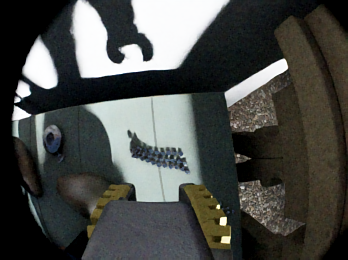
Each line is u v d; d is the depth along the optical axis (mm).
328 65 117
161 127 243
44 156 185
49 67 178
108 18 139
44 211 165
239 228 247
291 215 207
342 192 103
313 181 134
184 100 258
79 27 133
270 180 275
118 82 316
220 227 72
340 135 110
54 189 182
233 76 379
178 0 139
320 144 126
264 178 292
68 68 205
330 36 101
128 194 103
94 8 114
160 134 242
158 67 292
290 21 129
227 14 170
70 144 203
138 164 227
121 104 234
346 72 96
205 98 267
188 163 245
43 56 146
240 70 347
